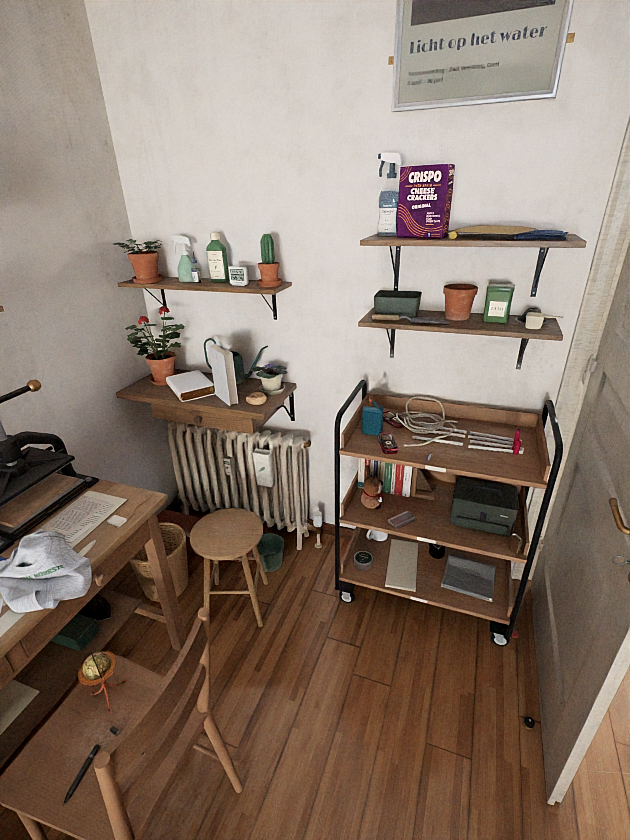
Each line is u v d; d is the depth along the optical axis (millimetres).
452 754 1508
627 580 1035
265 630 1957
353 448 1667
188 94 1708
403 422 1784
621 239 1432
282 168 1709
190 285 1890
